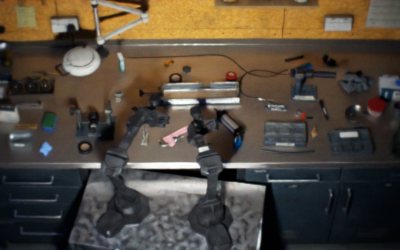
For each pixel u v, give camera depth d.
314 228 4.209
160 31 4.195
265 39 4.255
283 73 4.126
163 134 3.846
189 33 4.205
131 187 3.751
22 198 4.017
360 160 3.715
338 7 4.050
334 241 4.312
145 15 3.865
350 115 3.891
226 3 3.877
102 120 3.821
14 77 4.137
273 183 3.895
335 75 3.884
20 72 4.163
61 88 4.074
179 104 3.971
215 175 3.278
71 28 4.090
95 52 3.802
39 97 4.031
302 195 3.973
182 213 3.643
